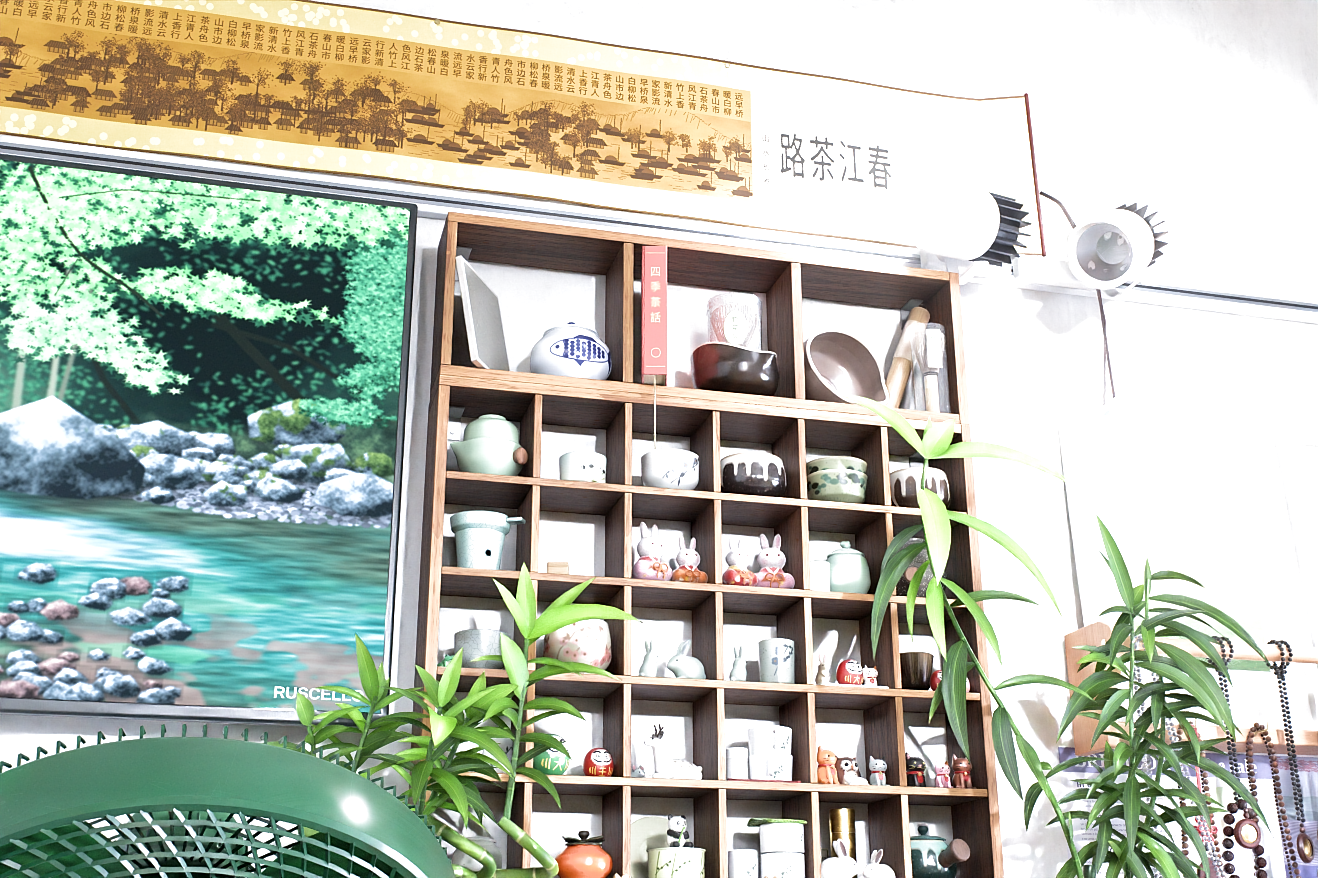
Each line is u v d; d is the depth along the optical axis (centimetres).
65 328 169.6
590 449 187.7
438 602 166.2
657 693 174.5
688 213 201.6
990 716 178.5
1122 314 215.1
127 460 166.5
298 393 174.0
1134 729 185.7
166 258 175.2
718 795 167.3
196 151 186.6
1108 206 220.8
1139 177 224.0
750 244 201.1
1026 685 192.3
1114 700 175.0
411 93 197.0
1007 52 225.4
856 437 191.5
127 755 109.1
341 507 170.9
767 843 168.2
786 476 187.2
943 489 187.5
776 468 182.6
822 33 217.8
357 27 198.3
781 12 217.2
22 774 108.9
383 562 170.1
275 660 163.6
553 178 198.1
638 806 174.7
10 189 173.2
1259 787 195.9
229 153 187.7
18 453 163.8
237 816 163.4
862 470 186.4
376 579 169.2
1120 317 214.8
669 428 188.3
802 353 188.4
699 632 179.8
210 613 163.4
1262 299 220.0
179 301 173.9
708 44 212.1
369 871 113.9
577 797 173.3
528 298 192.3
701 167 204.5
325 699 163.4
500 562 172.7
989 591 170.7
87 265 172.6
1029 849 185.2
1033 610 196.0
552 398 178.7
